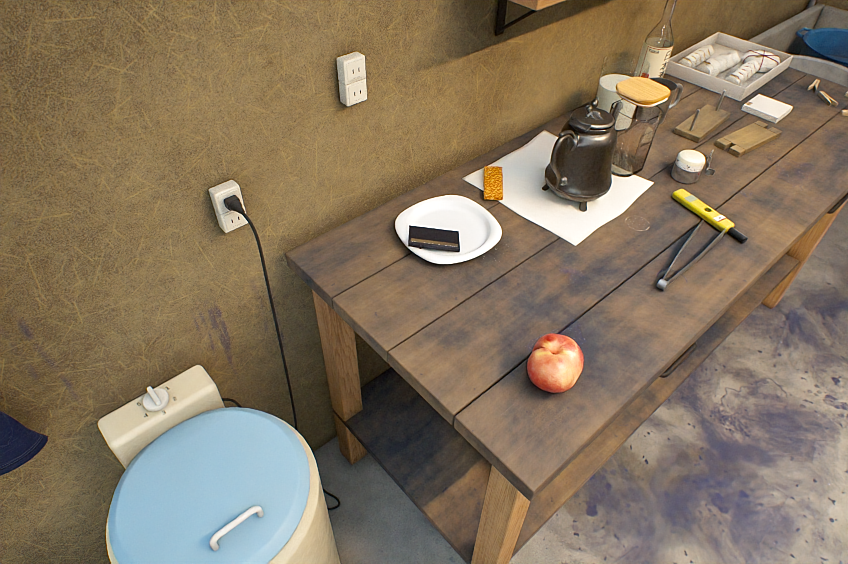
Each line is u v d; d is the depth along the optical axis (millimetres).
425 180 1352
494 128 1424
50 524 1143
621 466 1689
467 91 1279
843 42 2424
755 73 1767
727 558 1508
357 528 1543
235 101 912
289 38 916
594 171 1191
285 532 927
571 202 1277
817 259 2369
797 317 2131
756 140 1457
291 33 913
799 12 2461
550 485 1385
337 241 1165
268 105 957
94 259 897
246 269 1124
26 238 811
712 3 1857
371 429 1483
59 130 763
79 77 745
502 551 1101
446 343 982
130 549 896
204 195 968
